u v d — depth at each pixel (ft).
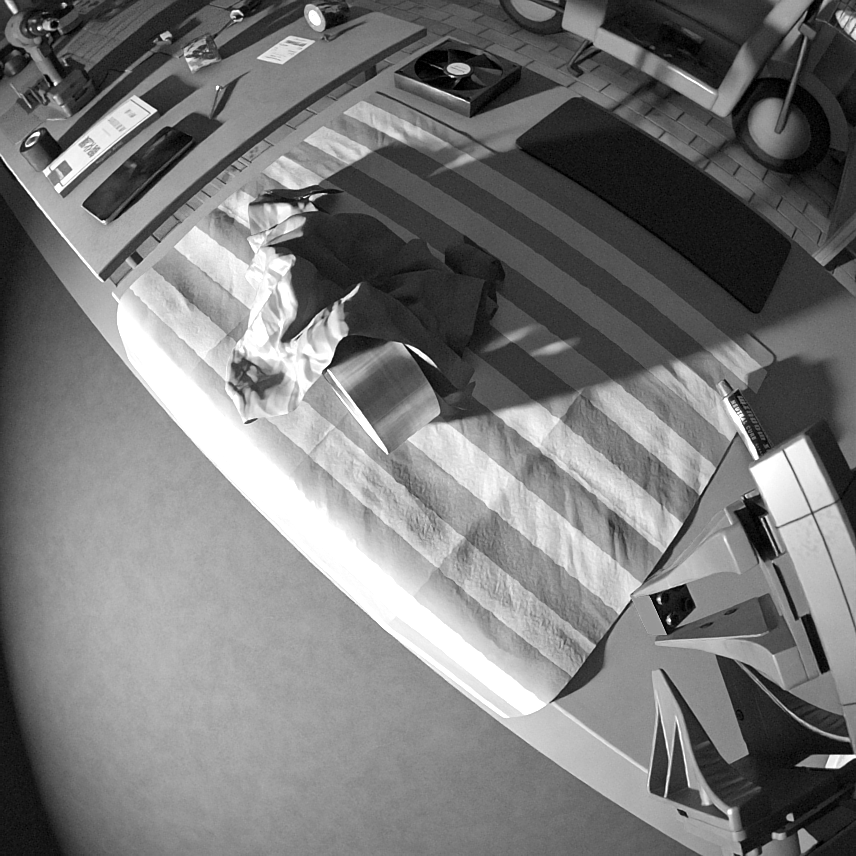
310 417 1.359
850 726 0.359
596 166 1.586
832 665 0.387
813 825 0.407
